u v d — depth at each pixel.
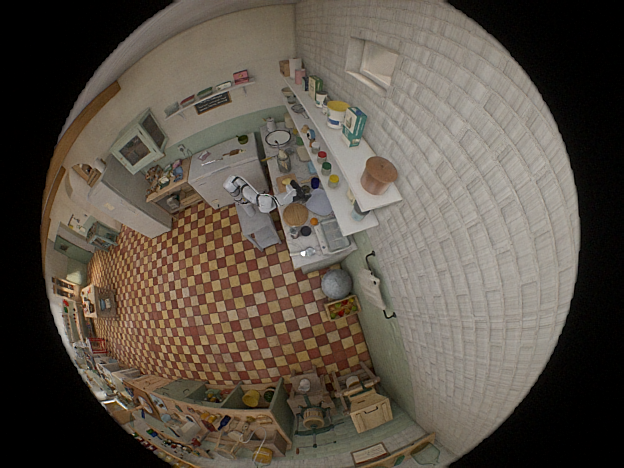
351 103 0.759
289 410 1.267
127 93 0.483
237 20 0.467
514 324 0.157
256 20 0.543
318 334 1.923
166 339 1.717
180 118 1.308
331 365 1.768
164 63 0.525
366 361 1.775
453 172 0.372
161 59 0.450
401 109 0.464
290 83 1.083
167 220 2.257
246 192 0.910
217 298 2.037
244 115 1.718
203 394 1.276
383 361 1.343
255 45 0.860
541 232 0.098
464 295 0.406
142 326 1.712
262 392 1.495
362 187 0.688
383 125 0.610
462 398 0.257
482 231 0.313
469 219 0.357
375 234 1.049
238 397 1.312
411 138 0.491
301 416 1.037
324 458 0.450
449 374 0.416
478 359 0.271
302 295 2.095
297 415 1.053
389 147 0.642
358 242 1.394
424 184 0.523
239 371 1.687
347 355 1.817
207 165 1.760
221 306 2.003
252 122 1.869
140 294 1.923
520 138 0.095
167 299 1.962
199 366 1.636
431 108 0.335
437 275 0.557
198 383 1.422
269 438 0.727
